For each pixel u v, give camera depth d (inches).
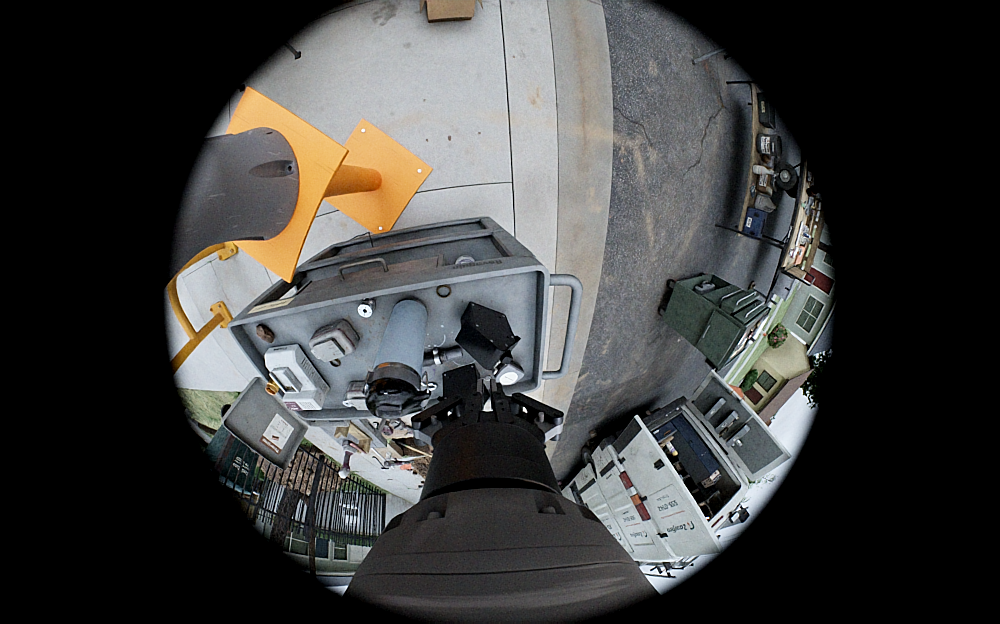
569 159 43.18
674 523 47.82
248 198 7.28
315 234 37.80
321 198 12.25
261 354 16.34
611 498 96.60
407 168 36.60
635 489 78.39
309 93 22.62
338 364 19.56
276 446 27.02
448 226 39.32
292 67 17.50
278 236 12.27
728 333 44.78
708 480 74.01
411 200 40.39
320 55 18.67
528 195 45.36
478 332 15.68
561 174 44.62
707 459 82.25
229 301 36.18
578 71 32.26
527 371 26.22
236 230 7.53
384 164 35.00
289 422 32.73
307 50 16.64
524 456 3.43
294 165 10.03
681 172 49.26
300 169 10.60
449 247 29.26
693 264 70.76
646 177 48.48
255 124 7.25
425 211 42.24
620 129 40.70
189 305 29.70
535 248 52.40
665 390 134.54
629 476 87.22
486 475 2.80
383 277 17.16
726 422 77.02
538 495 2.29
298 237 12.93
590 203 49.74
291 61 16.51
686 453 96.61
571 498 171.17
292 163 9.89
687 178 50.65
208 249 23.31
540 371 24.02
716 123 40.98
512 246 22.22
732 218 64.20
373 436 47.18
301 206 11.93
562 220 50.52
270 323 15.24
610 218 52.86
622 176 47.31
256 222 8.88
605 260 59.39
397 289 15.40
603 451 108.98
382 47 22.30
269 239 11.92
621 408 122.68
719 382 88.85
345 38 18.41
